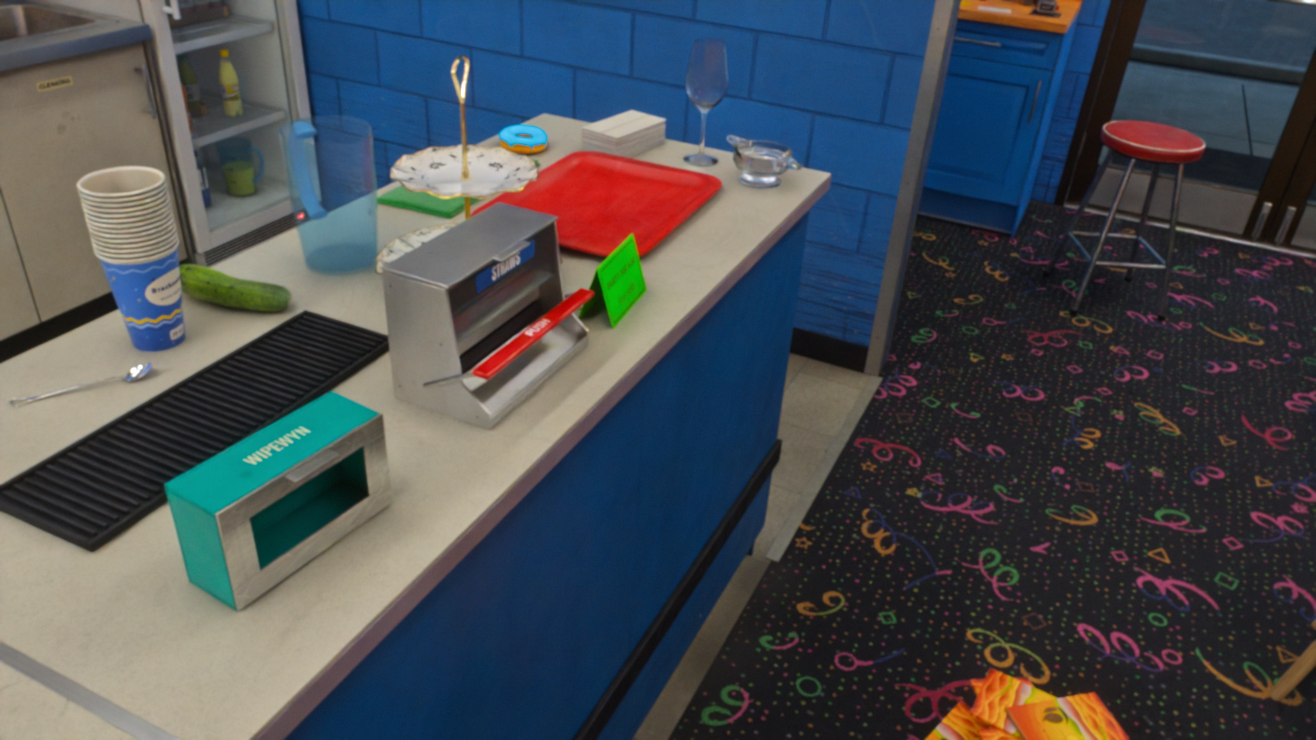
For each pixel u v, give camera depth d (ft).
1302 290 13.101
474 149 4.730
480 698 3.879
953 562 8.083
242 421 3.573
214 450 3.443
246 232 11.847
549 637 4.361
